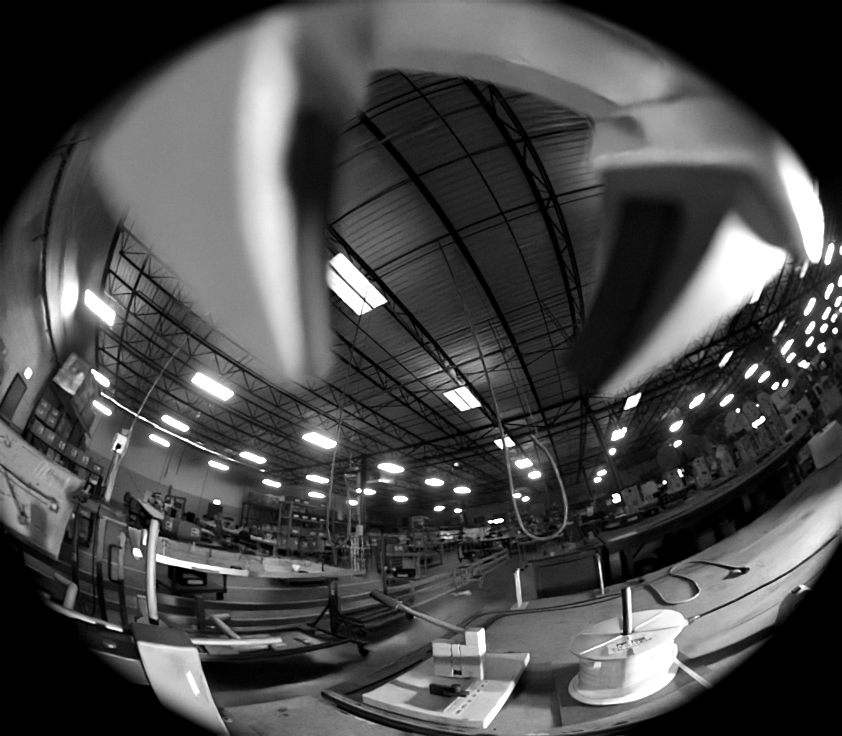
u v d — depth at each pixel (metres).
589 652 0.129
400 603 0.374
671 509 1.887
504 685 0.138
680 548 1.270
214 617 0.135
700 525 1.199
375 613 1.813
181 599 0.681
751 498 0.961
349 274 3.502
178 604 0.624
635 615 0.183
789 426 1.323
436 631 1.521
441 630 1.542
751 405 2.729
